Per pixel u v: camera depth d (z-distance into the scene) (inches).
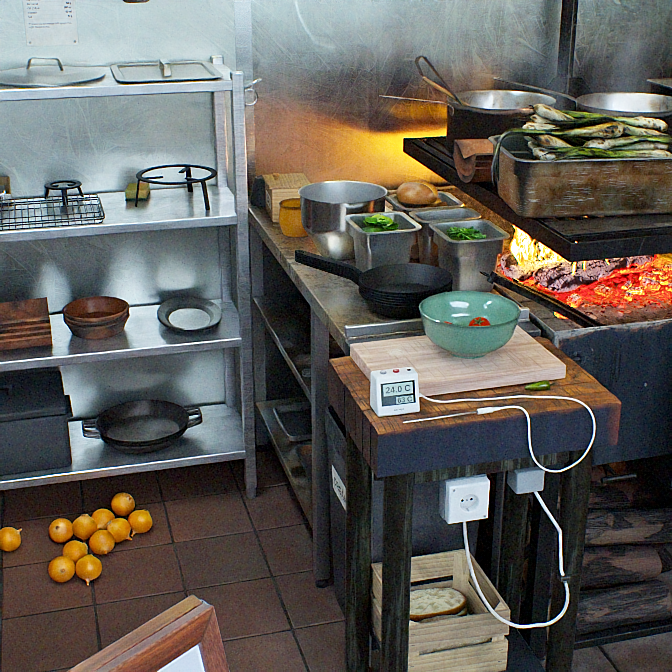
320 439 113.74
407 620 87.25
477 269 103.22
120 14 127.07
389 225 107.15
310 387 115.35
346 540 96.66
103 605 117.93
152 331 132.04
